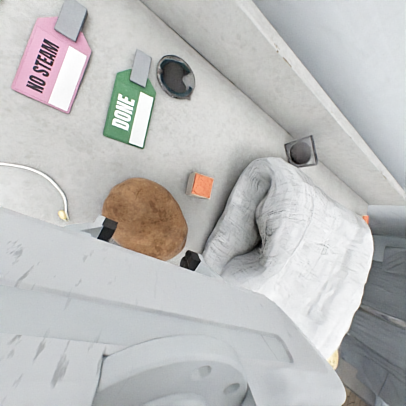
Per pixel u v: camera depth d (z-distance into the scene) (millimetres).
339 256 326
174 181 244
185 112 246
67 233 83
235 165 290
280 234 217
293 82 244
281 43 214
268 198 223
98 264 78
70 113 188
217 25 210
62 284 61
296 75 234
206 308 92
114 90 203
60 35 178
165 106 233
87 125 195
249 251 278
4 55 164
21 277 56
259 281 220
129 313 68
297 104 275
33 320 50
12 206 171
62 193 186
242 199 261
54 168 184
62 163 187
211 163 269
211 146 268
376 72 244
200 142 259
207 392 58
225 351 58
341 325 327
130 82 209
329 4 198
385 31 203
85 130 195
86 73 193
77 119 191
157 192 173
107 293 68
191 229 259
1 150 166
